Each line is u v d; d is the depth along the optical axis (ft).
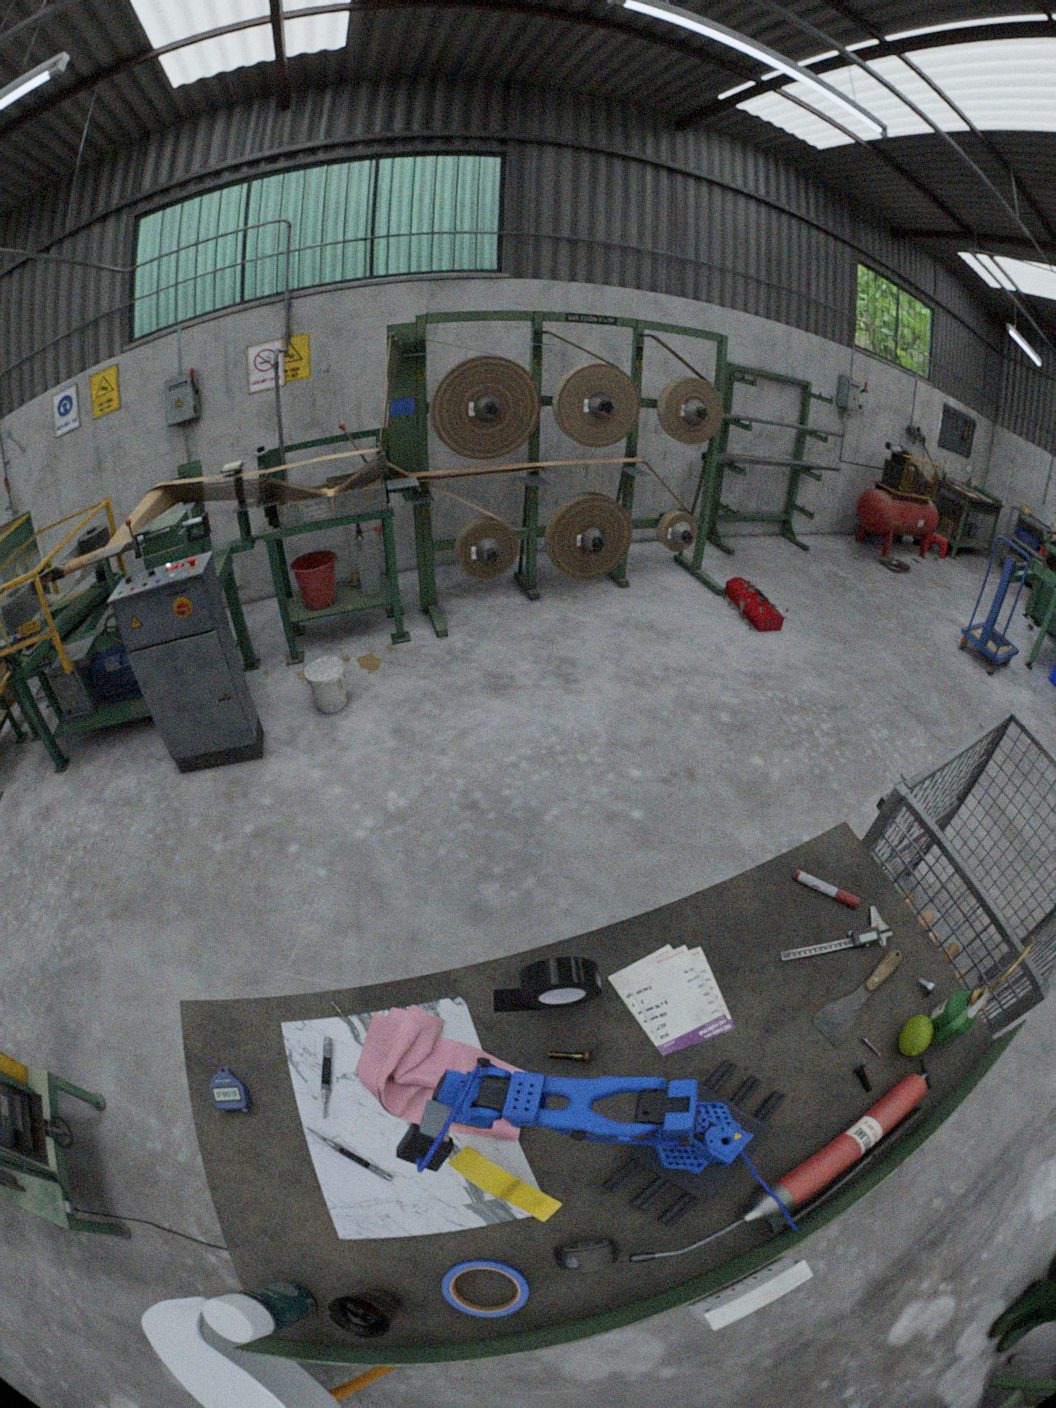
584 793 6.800
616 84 4.832
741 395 11.486
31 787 5.821
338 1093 1.641
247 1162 1.227
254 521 9.672
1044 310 7.455
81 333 5.280
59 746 6.710
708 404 8.865
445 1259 1.019
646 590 11.143
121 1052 3.149
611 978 2.206
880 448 13.812
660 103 5.510
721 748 7.466
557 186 7.149
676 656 9.253
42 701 7.659
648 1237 1.118
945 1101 1.256
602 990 2.159
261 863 5.637
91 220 3.441
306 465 9.444
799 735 7.684
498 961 2.276
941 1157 2.211
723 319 10.044
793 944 2.276
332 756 7.148
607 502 9.535
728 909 2.484
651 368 10.485
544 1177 1.405
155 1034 3.516
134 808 5.976
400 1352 0.481
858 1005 1.907
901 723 7.907
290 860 5.730
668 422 8.888
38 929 3.916
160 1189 1.952
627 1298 0.839
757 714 8.068
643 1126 1.029
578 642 9.500
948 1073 1.421
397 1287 0.848
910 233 7.862
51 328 4.675
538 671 8.805
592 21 2.425
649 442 11.647
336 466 9.704
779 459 12.334
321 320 7.711
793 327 10.523
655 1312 0.664
